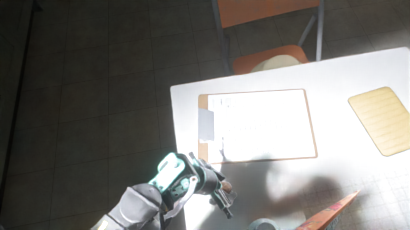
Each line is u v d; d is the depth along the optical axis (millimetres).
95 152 1529
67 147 1546
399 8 1971
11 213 1393
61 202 1413
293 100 751
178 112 747
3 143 1412
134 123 1604
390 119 720
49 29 1942
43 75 1767
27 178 1471
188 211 632
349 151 689
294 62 1093
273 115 732
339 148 693
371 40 1846
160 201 400
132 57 1819
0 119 1424
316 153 685
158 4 2032
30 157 1523
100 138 1566
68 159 1514
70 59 1821
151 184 418
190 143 706
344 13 1959
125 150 1531
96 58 1820
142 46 1859
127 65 1790
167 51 1836
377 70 796
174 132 1574
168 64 1788
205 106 749
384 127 710
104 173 1476
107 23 1957
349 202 530
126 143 1550
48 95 1700
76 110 1649
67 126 1603
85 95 1695
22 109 1659
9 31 1617
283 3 1032
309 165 675
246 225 617
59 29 1940
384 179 650
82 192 1433
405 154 683
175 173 429
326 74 793
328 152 689
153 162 1498
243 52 1821
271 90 768
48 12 2016
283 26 1915
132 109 1646
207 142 702
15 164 1507
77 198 1420
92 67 1788
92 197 1421
